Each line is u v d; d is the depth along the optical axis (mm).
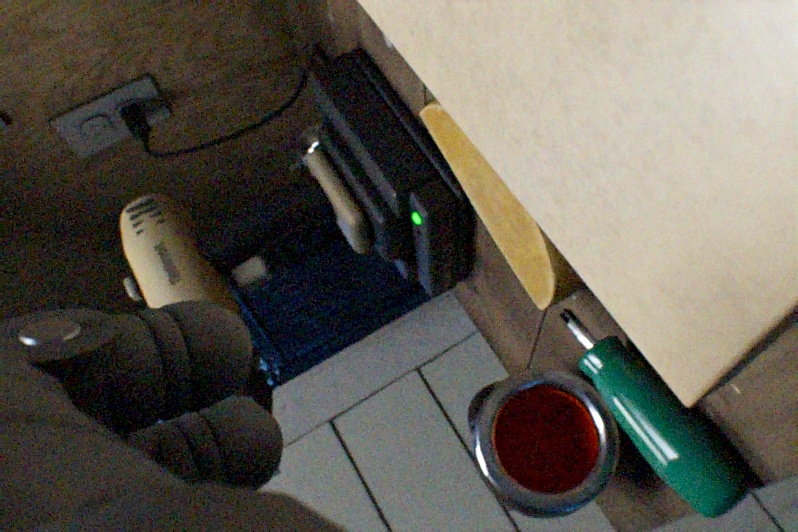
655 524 506
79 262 933
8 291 904
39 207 820
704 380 195
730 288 162
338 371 1069
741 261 153
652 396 348
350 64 559
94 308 1029
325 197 572
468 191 405
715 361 185
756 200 139
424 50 262
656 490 468
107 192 860
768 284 149
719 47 127
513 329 588
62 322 111
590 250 219
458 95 254
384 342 1087
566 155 202
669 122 151
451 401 1050
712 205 152
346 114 537
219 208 1002
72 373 102
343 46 622
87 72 713
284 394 1058
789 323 165
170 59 755
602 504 609
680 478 331
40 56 672
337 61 562
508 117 225
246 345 125
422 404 1044
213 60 788
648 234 183
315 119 961
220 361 119
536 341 557
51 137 752
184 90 799
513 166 241
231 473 133
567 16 166
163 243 541
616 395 357
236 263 563
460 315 1100
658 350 212
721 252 158
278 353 3412
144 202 561
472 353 1078
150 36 720
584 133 186
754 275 151
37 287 927
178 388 115
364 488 993
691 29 131
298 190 574
